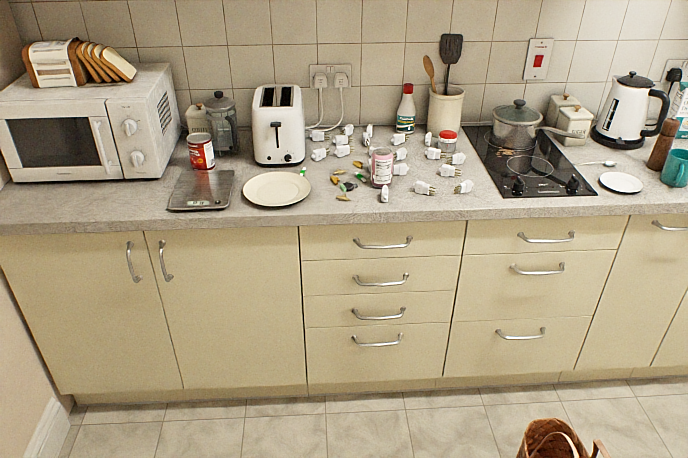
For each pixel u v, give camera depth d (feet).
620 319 6.108
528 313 5.961
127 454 6.188
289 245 5.234
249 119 6.457
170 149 5.792
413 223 5.172
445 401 6.806
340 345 6.072
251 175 5.547
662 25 6.097
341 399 6.832
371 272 5.489
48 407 6.081
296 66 6.126
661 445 6.276
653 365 6.615
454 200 5.145
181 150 6.022
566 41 6.141
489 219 5.104
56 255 5.138
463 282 5.642
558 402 6.788
